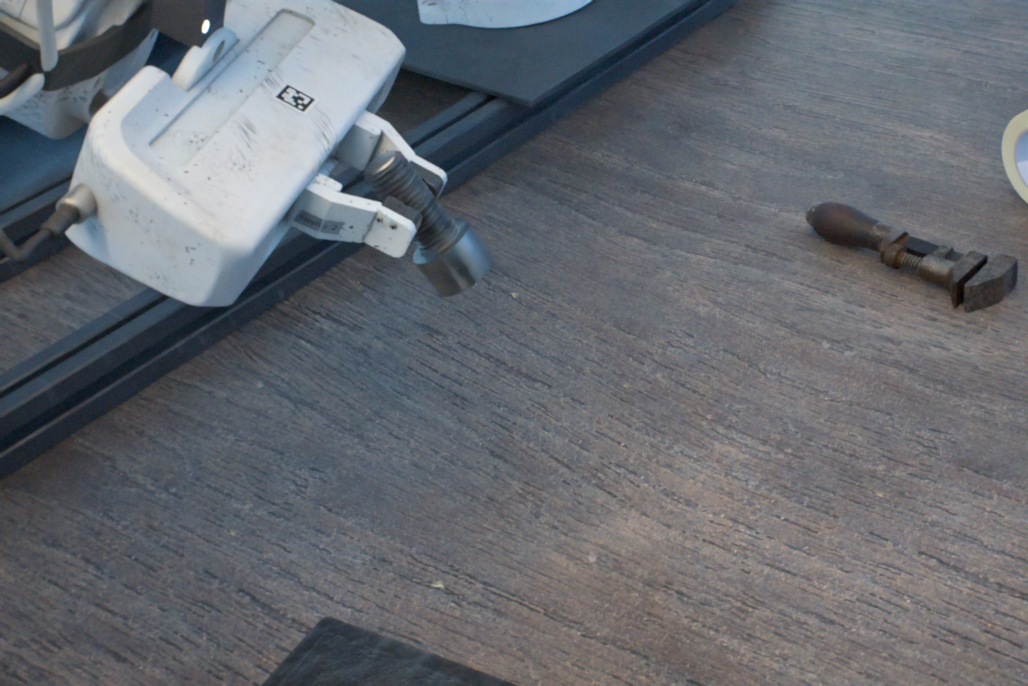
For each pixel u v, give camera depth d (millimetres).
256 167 585
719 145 1127
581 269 1013
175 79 598
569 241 1044
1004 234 980
